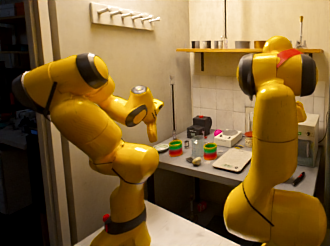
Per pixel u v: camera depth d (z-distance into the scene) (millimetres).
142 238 809
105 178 1126
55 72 580
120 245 754
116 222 762
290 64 527
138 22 1248
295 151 480
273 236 473
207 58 1665
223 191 1736
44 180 960
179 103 1626
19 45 2310
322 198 1457
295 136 476
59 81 581
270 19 1460
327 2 1324
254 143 484
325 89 1379
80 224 1024
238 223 489
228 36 1583
